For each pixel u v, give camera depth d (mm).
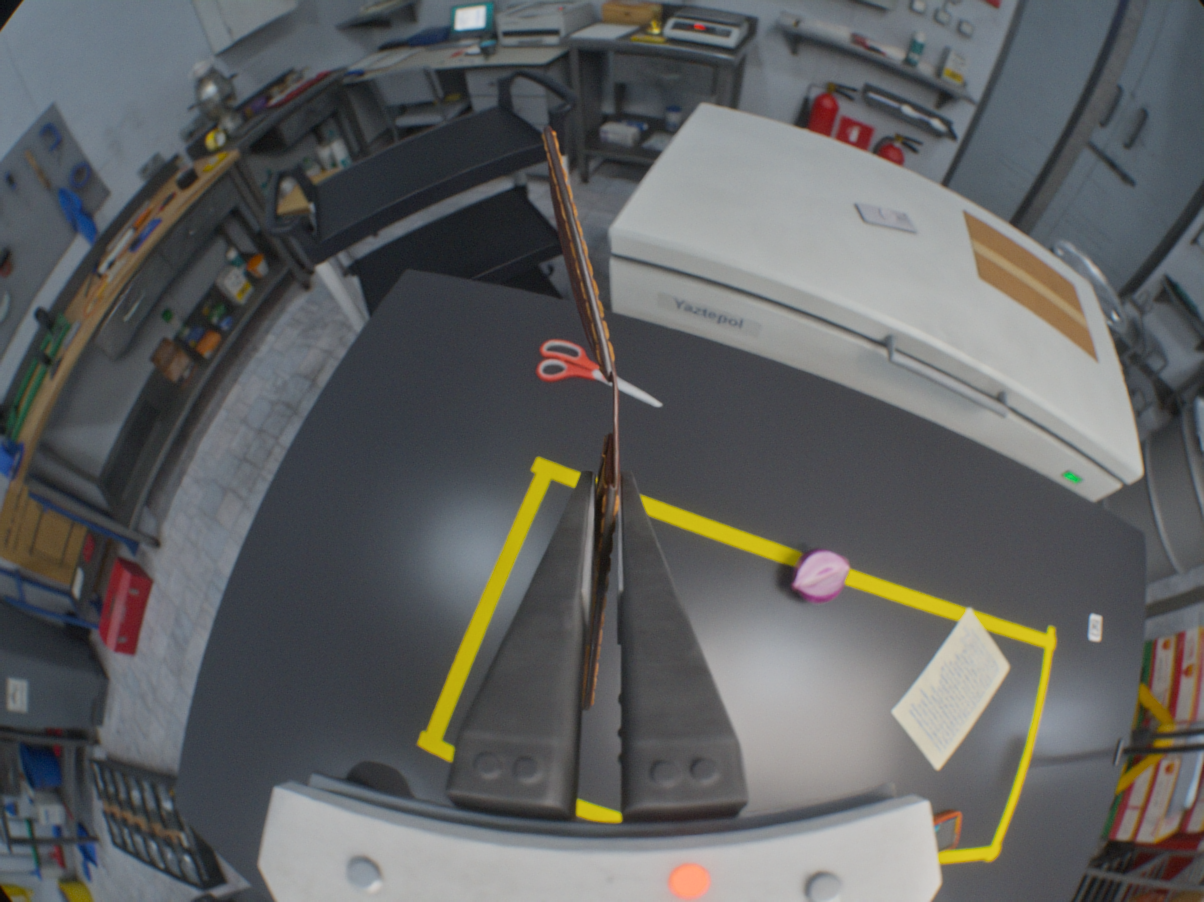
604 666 532
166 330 1566
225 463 1534
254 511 1445
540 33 1464
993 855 341
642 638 89
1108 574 513
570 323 743
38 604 847
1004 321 644
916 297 655
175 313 1589
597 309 121
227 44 917
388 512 617
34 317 681
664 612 96
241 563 582
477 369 711
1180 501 640
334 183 967
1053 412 571
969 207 806
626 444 652
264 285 1667
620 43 1315
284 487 636
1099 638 466
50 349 724
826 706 496
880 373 747
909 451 637
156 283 1050
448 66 1509
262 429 1594
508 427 667
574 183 2140
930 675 496
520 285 1631
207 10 680
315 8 1295
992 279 687
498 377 703
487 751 65
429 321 758
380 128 2406
